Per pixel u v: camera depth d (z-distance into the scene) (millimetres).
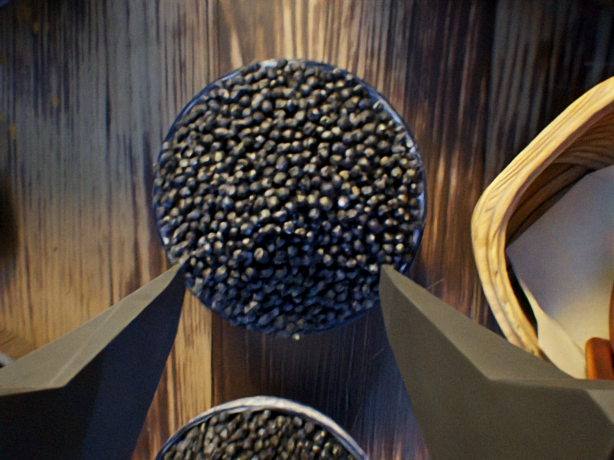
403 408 246
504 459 70
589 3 213
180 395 258
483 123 224
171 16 233
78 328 86
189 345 254
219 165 154
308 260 153
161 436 262
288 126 155
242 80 168
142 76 238
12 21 242
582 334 217
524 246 214
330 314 175
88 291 256
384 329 242
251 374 252
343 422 250
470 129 225
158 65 237
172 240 179
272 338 249
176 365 256
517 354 80
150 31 235
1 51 245
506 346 82
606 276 212
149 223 248
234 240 158
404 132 175
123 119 242
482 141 225
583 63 216
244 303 176
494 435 72
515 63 219
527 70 219
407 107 227
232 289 171
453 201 230
